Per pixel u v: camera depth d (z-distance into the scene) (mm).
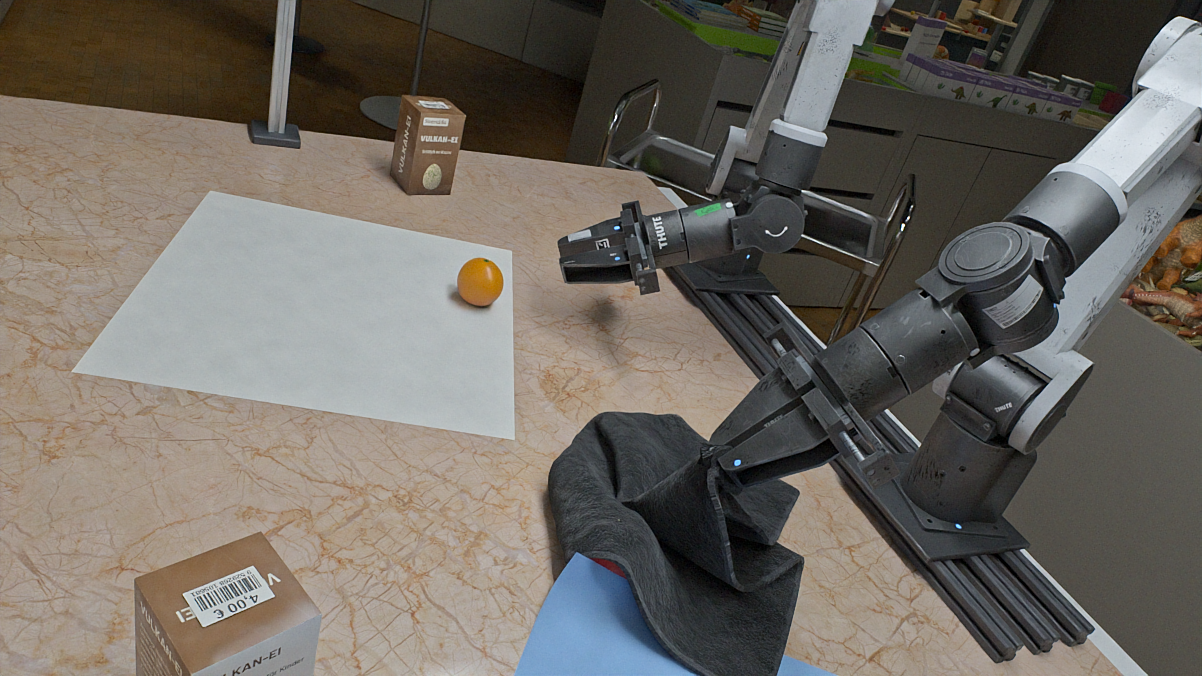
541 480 696
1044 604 719
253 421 663
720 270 1076
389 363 776
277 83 1092
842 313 2411
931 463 742
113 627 486
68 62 3492
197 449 622
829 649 623
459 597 572
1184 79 584
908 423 1960
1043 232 554
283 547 568
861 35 807
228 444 635
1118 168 568
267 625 387
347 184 1078
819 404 562
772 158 843
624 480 685
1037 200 563
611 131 2013
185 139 1062
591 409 801
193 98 3521
